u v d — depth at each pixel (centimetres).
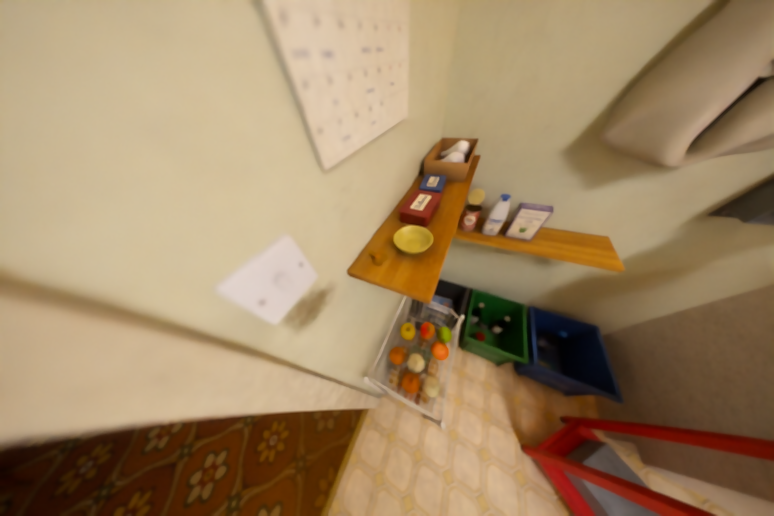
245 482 100.1
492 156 71.4
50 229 9.6
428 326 81.0
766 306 69.9
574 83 52.9
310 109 18.3
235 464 104.6
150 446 113.7
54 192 9.5
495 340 134.8
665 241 70.9
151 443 114.5
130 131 10.6
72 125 9.4
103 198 10.5
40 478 111.9
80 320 10.2
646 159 50.5
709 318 79.6
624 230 72.7
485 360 127.1
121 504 101.4
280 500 95.1
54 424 10.7
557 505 89.1
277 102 16.4
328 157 21.9
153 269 12.6
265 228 18.3
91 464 112.4
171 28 11.1
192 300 14.8
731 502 74.5
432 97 51.6
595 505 76.5
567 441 90.8
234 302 17.5
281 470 101.2
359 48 22.1
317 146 20.1
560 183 69.3
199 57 12.1
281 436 109.7
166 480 104.3
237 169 15.0
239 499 96.9
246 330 19.7
